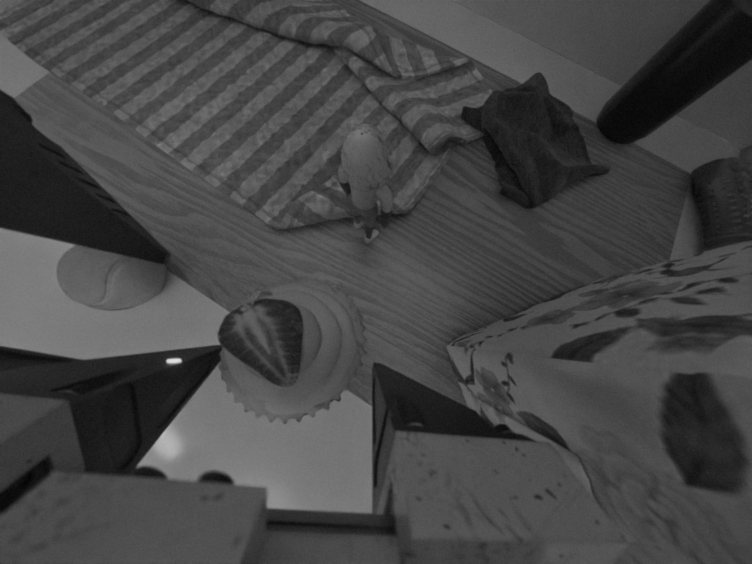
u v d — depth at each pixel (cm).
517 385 12.8
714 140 34.8
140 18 31.9
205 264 24.7
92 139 27.4
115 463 6.5
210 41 31.7
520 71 35.3
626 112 29.2
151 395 7.3
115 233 8.0
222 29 32.4
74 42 30.4
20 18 30.9
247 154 27.8
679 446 6.4
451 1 38.3
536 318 16.9
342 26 29.8
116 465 6.5
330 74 31.7
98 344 22.4
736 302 7.8
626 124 29.9
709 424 5.7
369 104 30.9
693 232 30.3
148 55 30.4
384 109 30.9
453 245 27.2
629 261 28.3
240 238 25.7
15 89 28.6
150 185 26.4
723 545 6.0
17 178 6.5
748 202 27.3
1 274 23.3
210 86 29.9
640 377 6.9
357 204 20.0
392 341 24.1
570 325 12.5
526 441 6.0
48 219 7.0
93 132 27.6
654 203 30.7
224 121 28.7
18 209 6.6
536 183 28.5
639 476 7.9
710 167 29.3
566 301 18.8
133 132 28.0
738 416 5.1
